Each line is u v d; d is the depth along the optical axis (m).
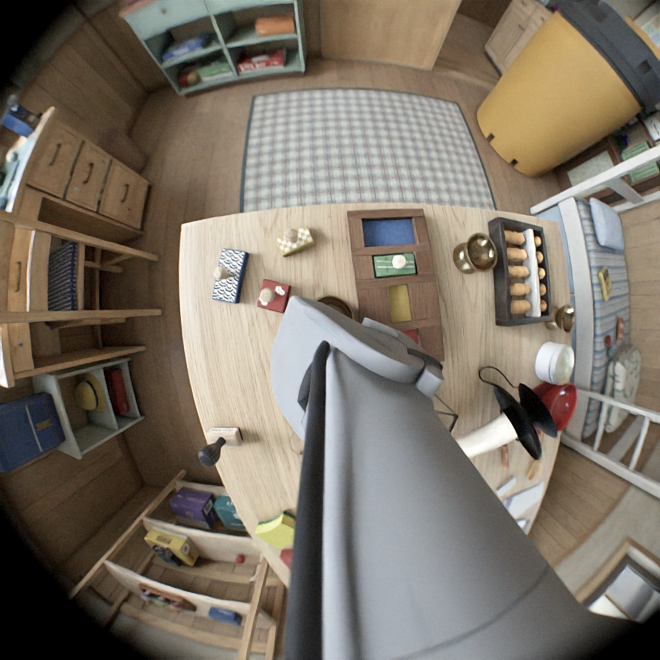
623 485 0.424
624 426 0.789
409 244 0.264
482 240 0.264
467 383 0.288
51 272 0.308
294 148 0.982
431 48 0.958
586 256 0.877
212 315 0.233
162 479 0.748
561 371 0.287
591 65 0.335
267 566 0.371
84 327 0.611
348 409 0.066
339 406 0.069
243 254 0.232
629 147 0.693
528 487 0.316
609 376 0.803
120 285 0.779
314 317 0.106
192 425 0.835
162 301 0.839
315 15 0.666
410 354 0.103
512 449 0.304
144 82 0.650
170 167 0.849
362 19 0.725
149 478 0.723
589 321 0.889
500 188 1.210
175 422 0.814
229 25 0.525
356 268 0.251
